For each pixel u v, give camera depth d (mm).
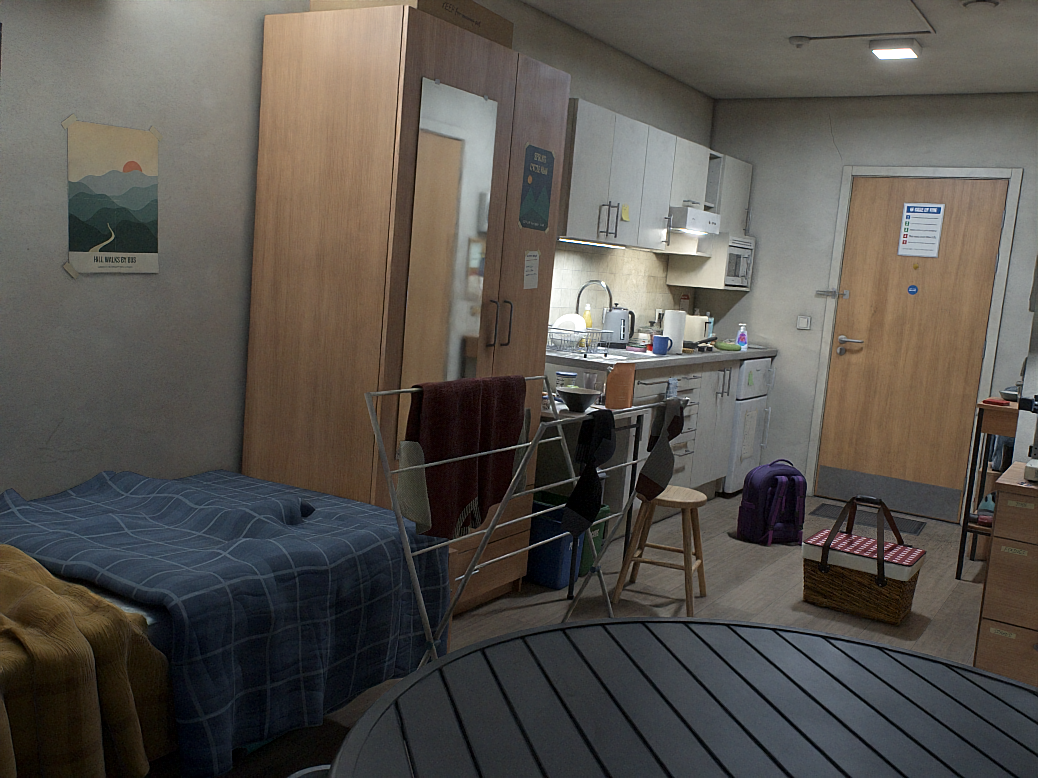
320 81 3189
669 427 2409
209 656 2100
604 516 4429
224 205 3292
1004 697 1555
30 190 2731
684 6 4446
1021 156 5715
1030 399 3245
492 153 3453
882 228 6127
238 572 2235
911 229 6036
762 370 6311
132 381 3083
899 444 6143
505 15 4491
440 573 2839
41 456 2862
